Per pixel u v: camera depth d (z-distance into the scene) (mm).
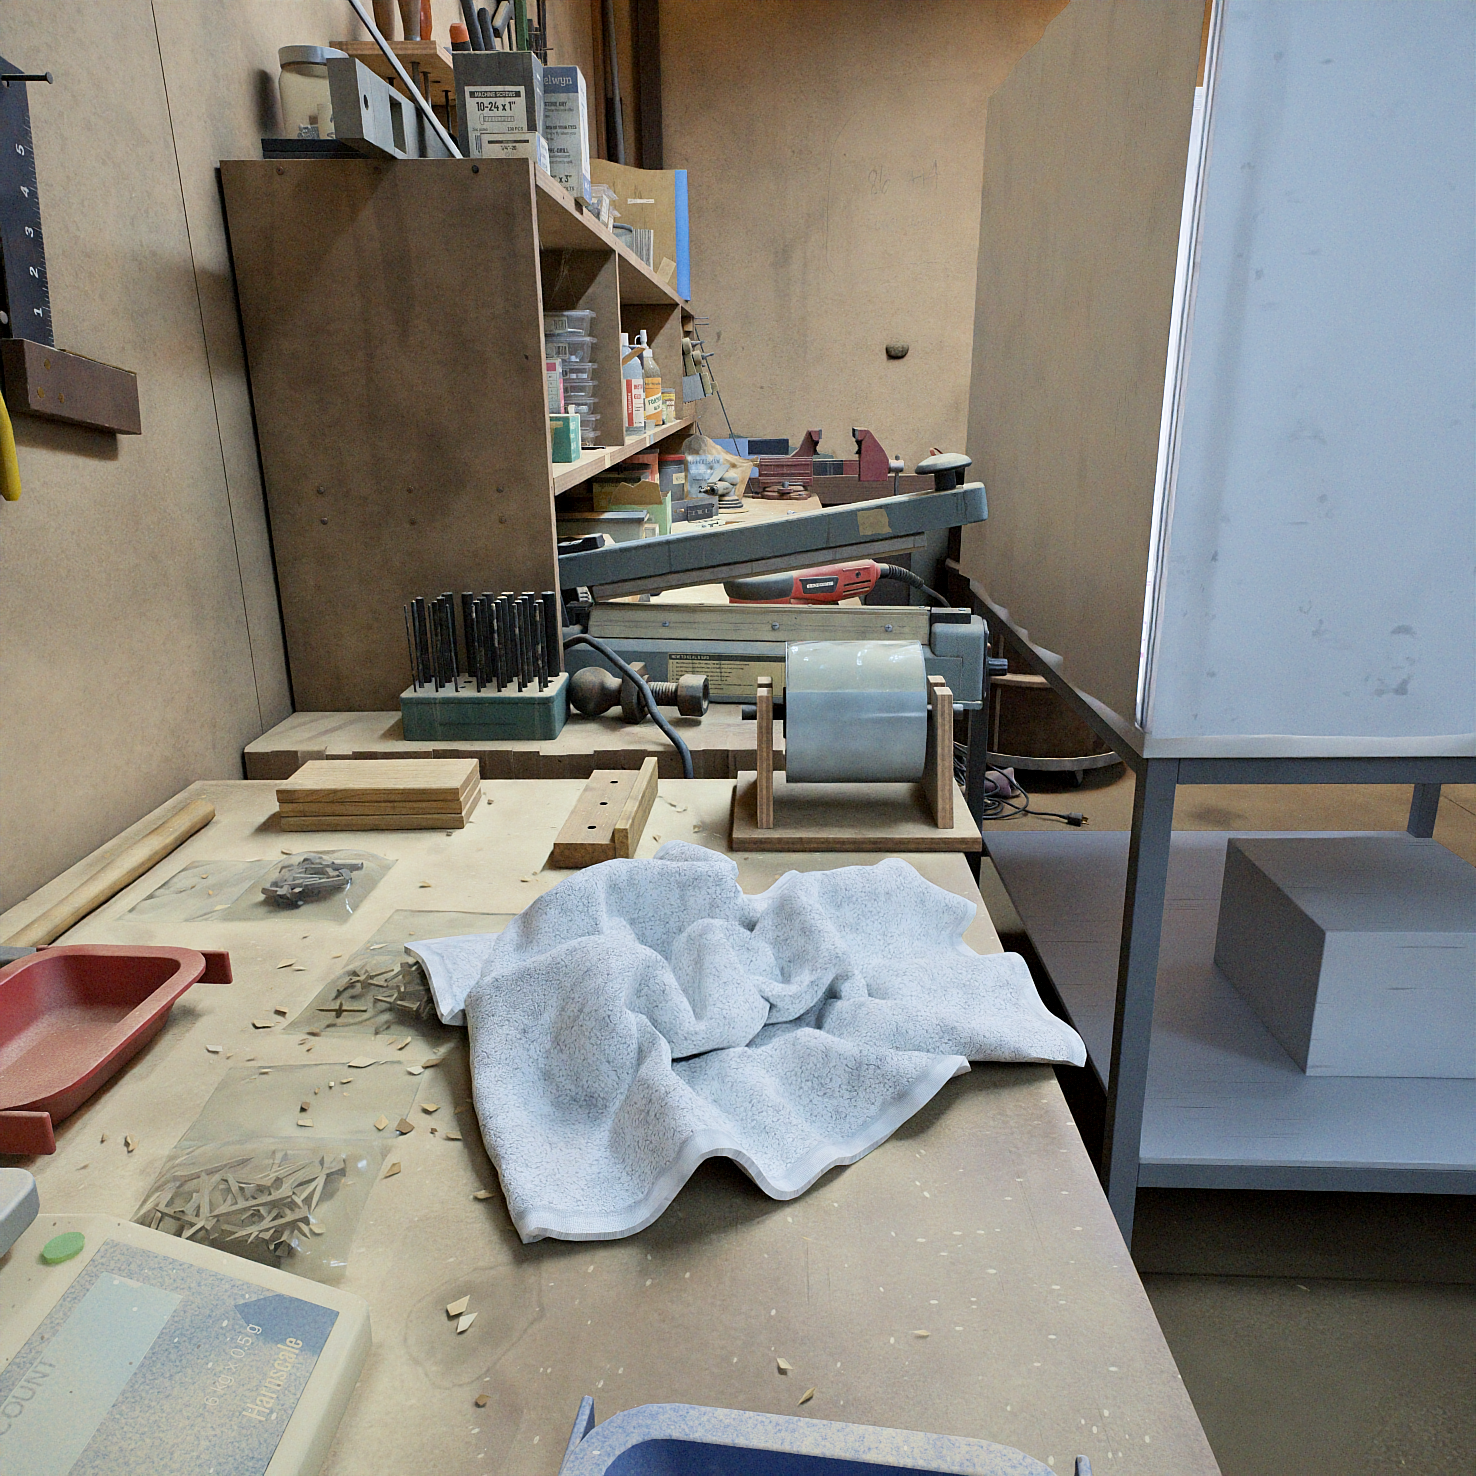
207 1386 357
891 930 659
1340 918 1633
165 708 980
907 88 3467
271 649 1185
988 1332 422
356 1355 394
